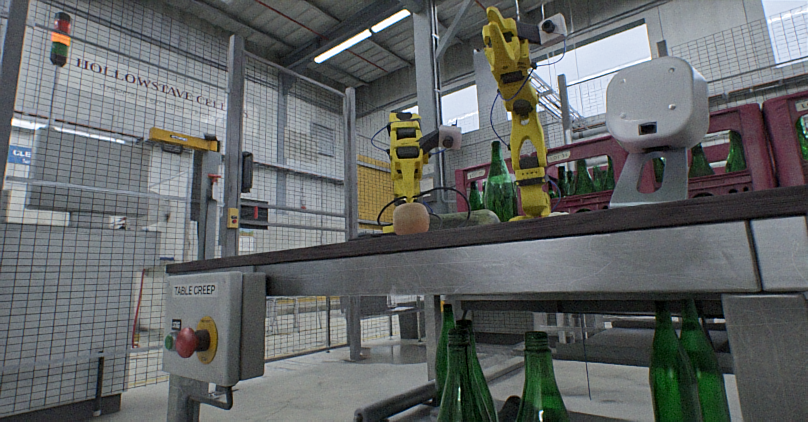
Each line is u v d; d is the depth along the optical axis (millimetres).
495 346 3589
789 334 271
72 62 6145
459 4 7735
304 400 2166
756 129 1051
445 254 433
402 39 8847
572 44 7447
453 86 8938
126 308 2180
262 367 591
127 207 2173
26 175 5558
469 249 416
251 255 653
